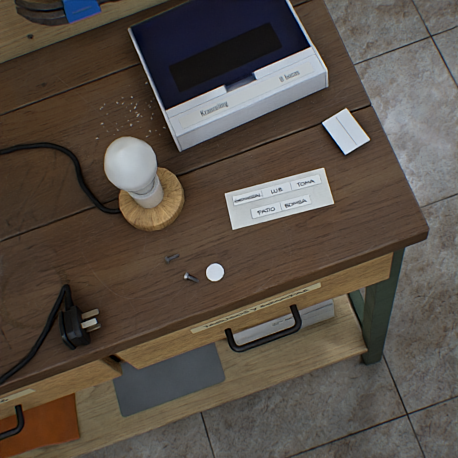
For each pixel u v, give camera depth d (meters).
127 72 0.966
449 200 1.743
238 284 0.839
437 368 1.608
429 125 1.820
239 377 1.463
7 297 0.875
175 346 0.934
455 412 1.570
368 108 0.895
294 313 0.931
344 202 0.856
